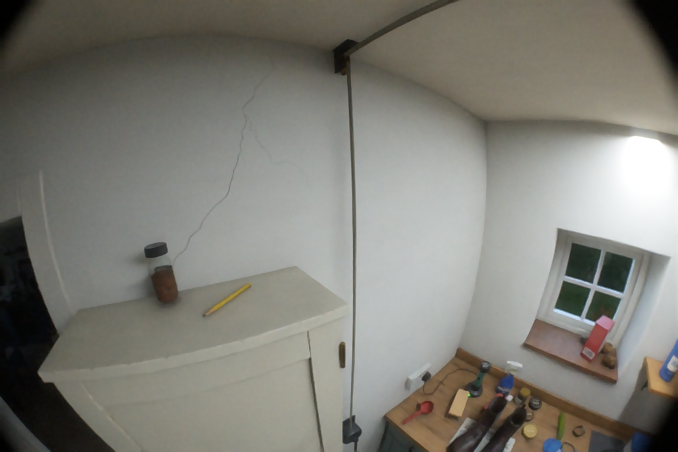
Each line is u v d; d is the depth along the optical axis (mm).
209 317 268
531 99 453
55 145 162
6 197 99
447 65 406
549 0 90
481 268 1004
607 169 391
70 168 191
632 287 390
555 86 316
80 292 227
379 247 574
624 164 315
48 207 174
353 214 463
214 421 236
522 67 305
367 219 534
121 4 103
